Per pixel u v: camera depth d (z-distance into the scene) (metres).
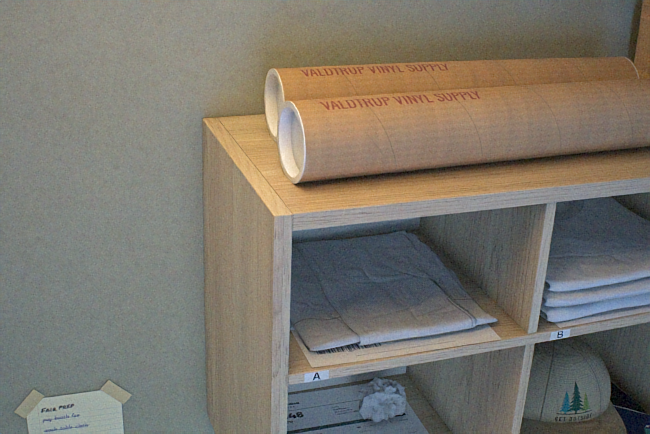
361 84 1.021
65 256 1.120
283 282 0.883
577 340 1.253
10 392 1.167
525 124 0.968
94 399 1.210
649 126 1.031
